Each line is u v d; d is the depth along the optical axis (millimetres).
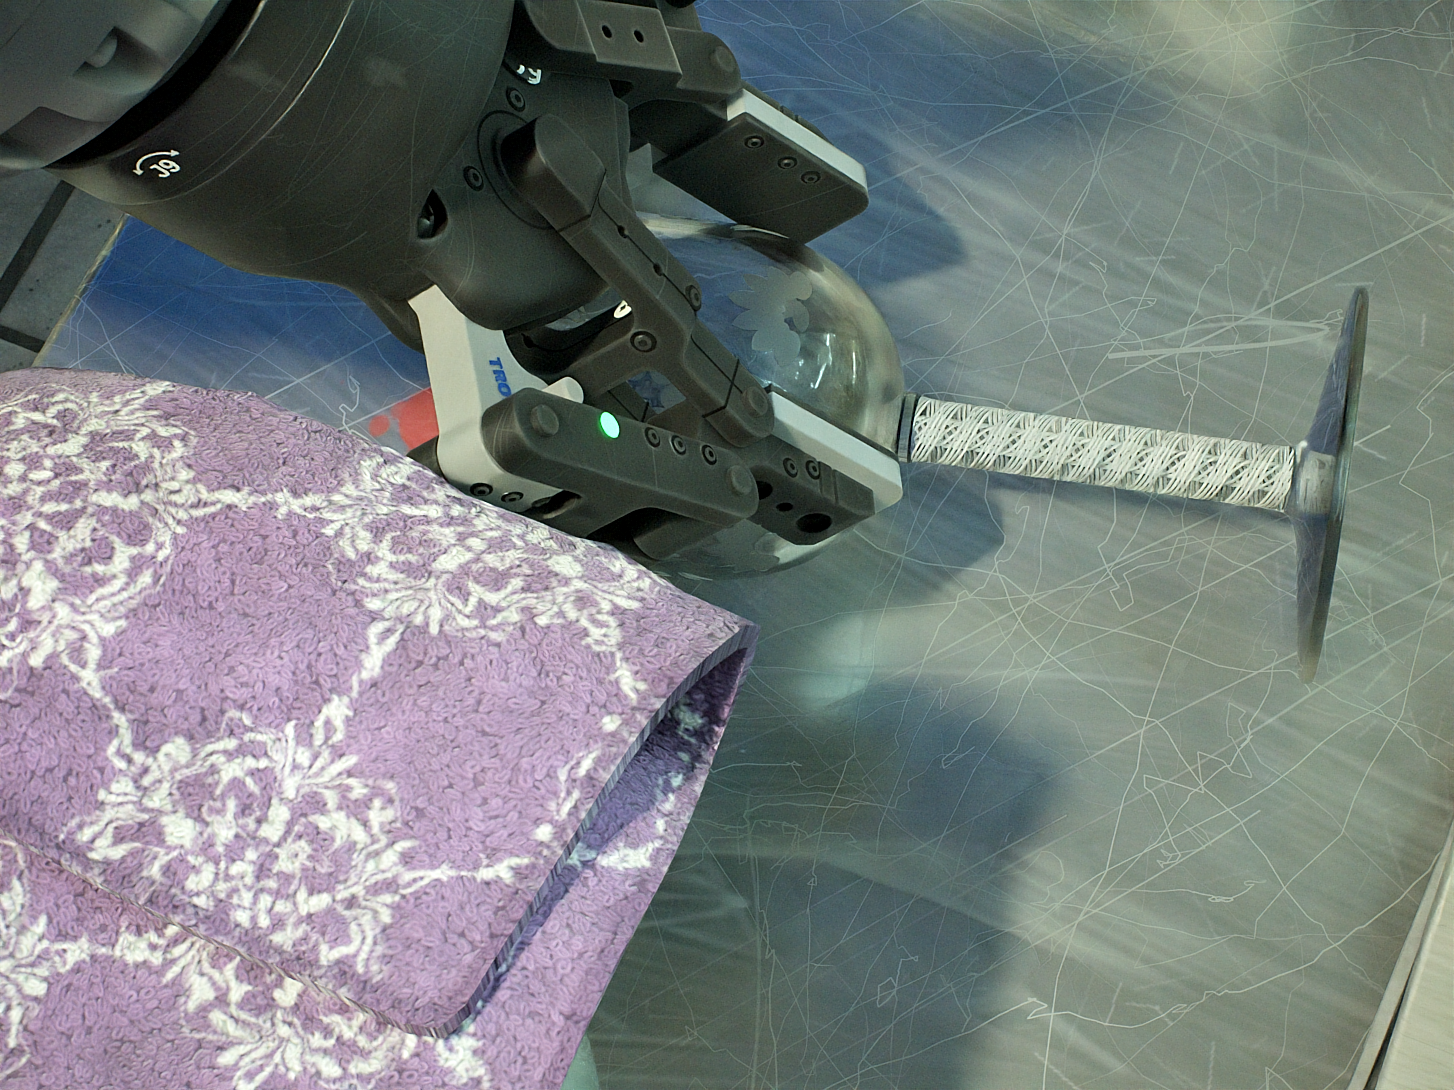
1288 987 724
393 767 561
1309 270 792
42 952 560
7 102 565
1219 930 730
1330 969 725
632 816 572
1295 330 786
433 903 550
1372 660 753
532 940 554
